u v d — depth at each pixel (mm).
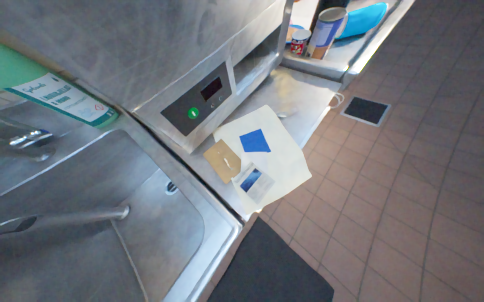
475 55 1468
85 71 138
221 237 258
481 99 1252
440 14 1826
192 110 257
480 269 820
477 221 901
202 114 290
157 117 214
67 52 127
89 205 532
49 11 115
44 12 114
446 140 1127
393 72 1525
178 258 499
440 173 1026
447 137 1137
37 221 396
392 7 557
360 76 1571
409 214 932
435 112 1246
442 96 1310
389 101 1359
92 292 406
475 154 1065
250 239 953
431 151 1100
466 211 924
